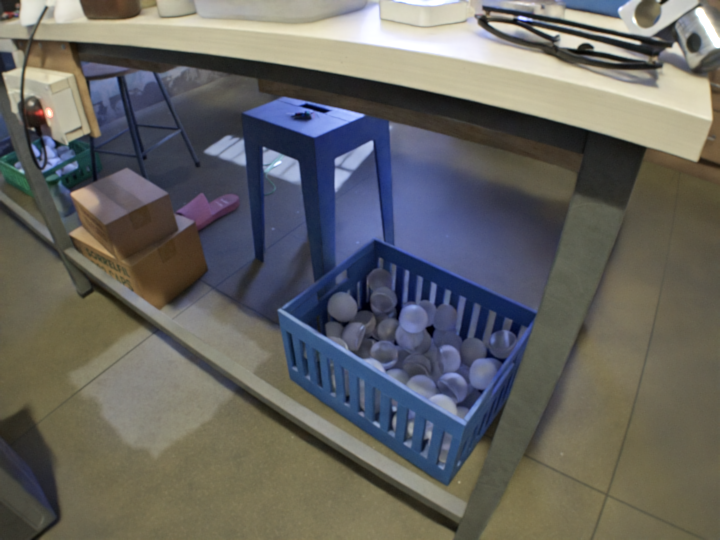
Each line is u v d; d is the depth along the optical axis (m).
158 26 0.402
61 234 1.104
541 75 0.240
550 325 0.349
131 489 0.803
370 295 1.133
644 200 1.599
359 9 0.405
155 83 2.440
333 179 1.049
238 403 0.965
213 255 1.370
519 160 1.837
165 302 1.198
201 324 1.148
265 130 1.051
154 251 1.112
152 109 2.417
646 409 0.919
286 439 0.898
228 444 0.888
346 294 0.940
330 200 1.068
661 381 0.974
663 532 0.709
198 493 0.805
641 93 0.222
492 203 1.576
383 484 0.823
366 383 0.796
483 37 0.310
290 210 1.556
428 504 0.649
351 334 0.913
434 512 0.778
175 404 0.960
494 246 1.385
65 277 1.298
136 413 0.939
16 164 1.789
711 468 0.794
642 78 0.246
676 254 1.344
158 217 1.113
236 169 1.803
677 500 0.753
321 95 0.670
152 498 0.792
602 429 0.890
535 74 0.242
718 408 0.902
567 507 0.768
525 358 0.382
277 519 0.771
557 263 0.317
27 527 0.675
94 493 0.791
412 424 0.815
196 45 0.387
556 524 0.745
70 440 0.878
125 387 0.992
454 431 0.699
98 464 0.840
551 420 0.916
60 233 1.101
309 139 0.966
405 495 0.805
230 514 0.775
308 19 0.368
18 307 1.195
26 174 0.985
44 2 0.547
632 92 0.222
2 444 0.702
